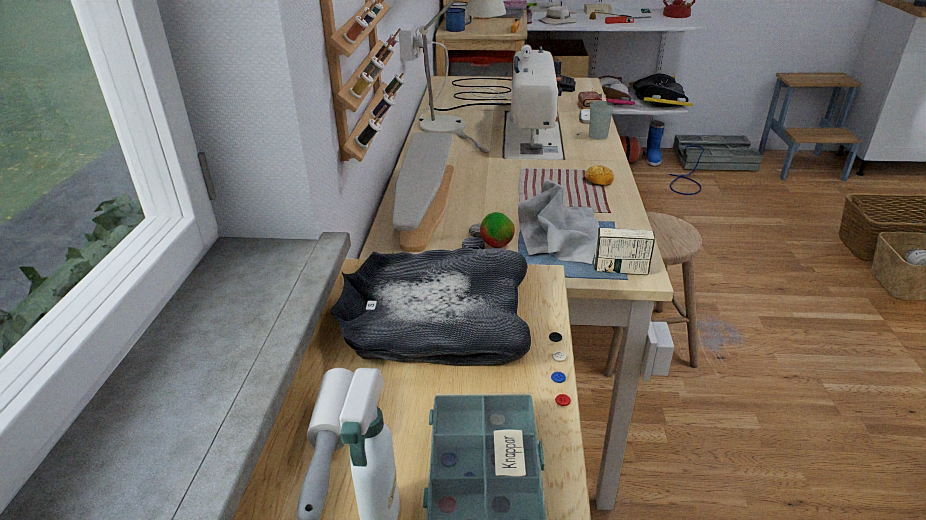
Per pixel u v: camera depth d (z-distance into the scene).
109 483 0.663
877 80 3.097
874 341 2.187
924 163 3.423
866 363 2.094
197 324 0.888
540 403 0.857
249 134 0.981
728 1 3.196
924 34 2.855
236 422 0.732
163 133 0.889
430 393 0.875
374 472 0.612
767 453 1.785
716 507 1.640
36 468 0.681
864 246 2.582
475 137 1.884
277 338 0.860
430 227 1.402
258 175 1.021
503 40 2.483
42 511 0.635
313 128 1.039
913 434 1.837
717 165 3.357
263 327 0.880
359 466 0.588
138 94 0.859
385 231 1.417
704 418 1.899
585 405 1.949
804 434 1.842
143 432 0.721
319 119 1.070
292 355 0.831
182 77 0.937
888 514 1.617
